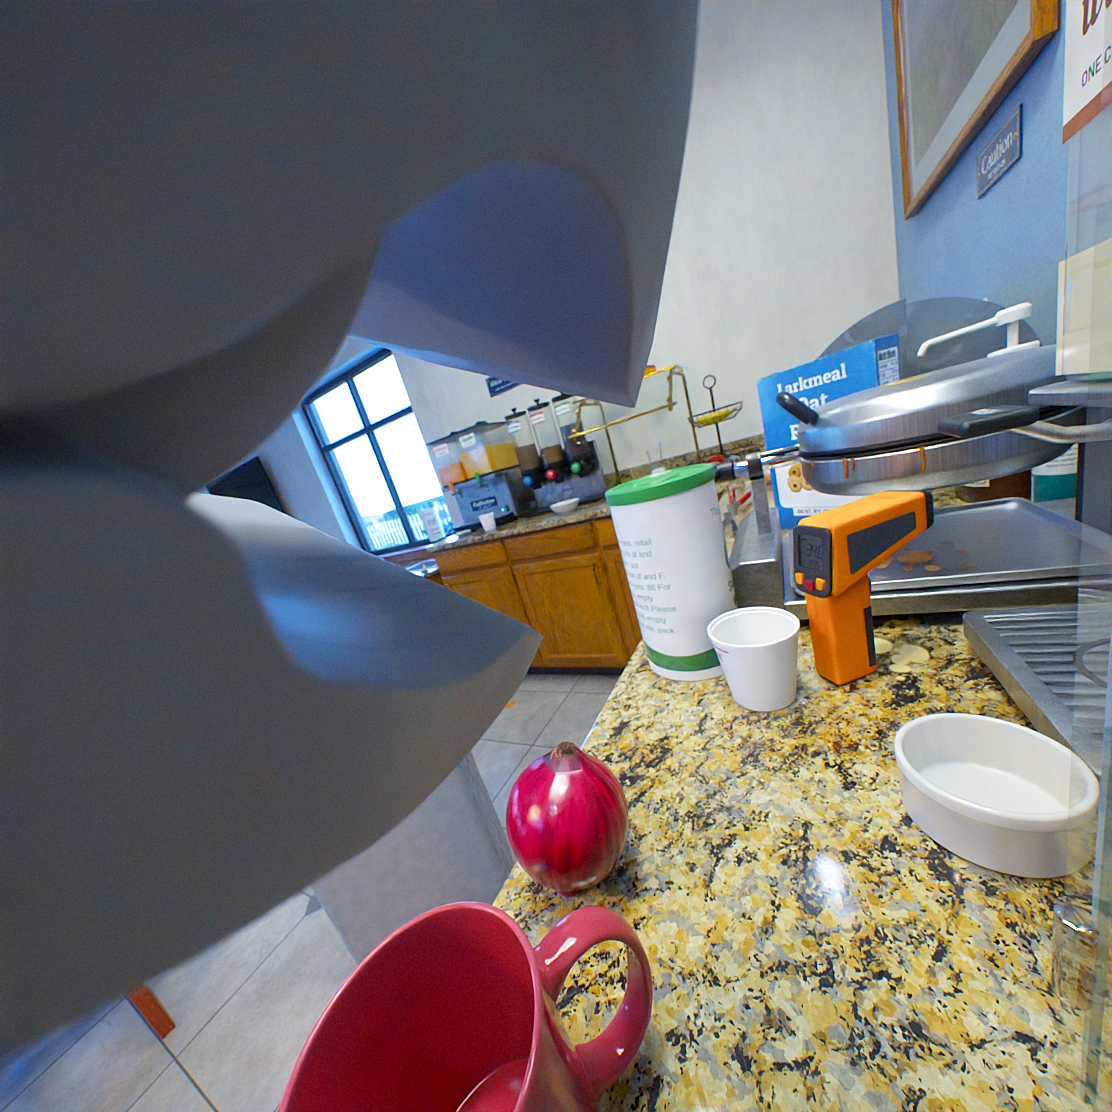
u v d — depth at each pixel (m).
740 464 0.523
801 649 0.420
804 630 0.451
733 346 1.900
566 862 0.214
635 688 0.437
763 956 0.197
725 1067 0.167
